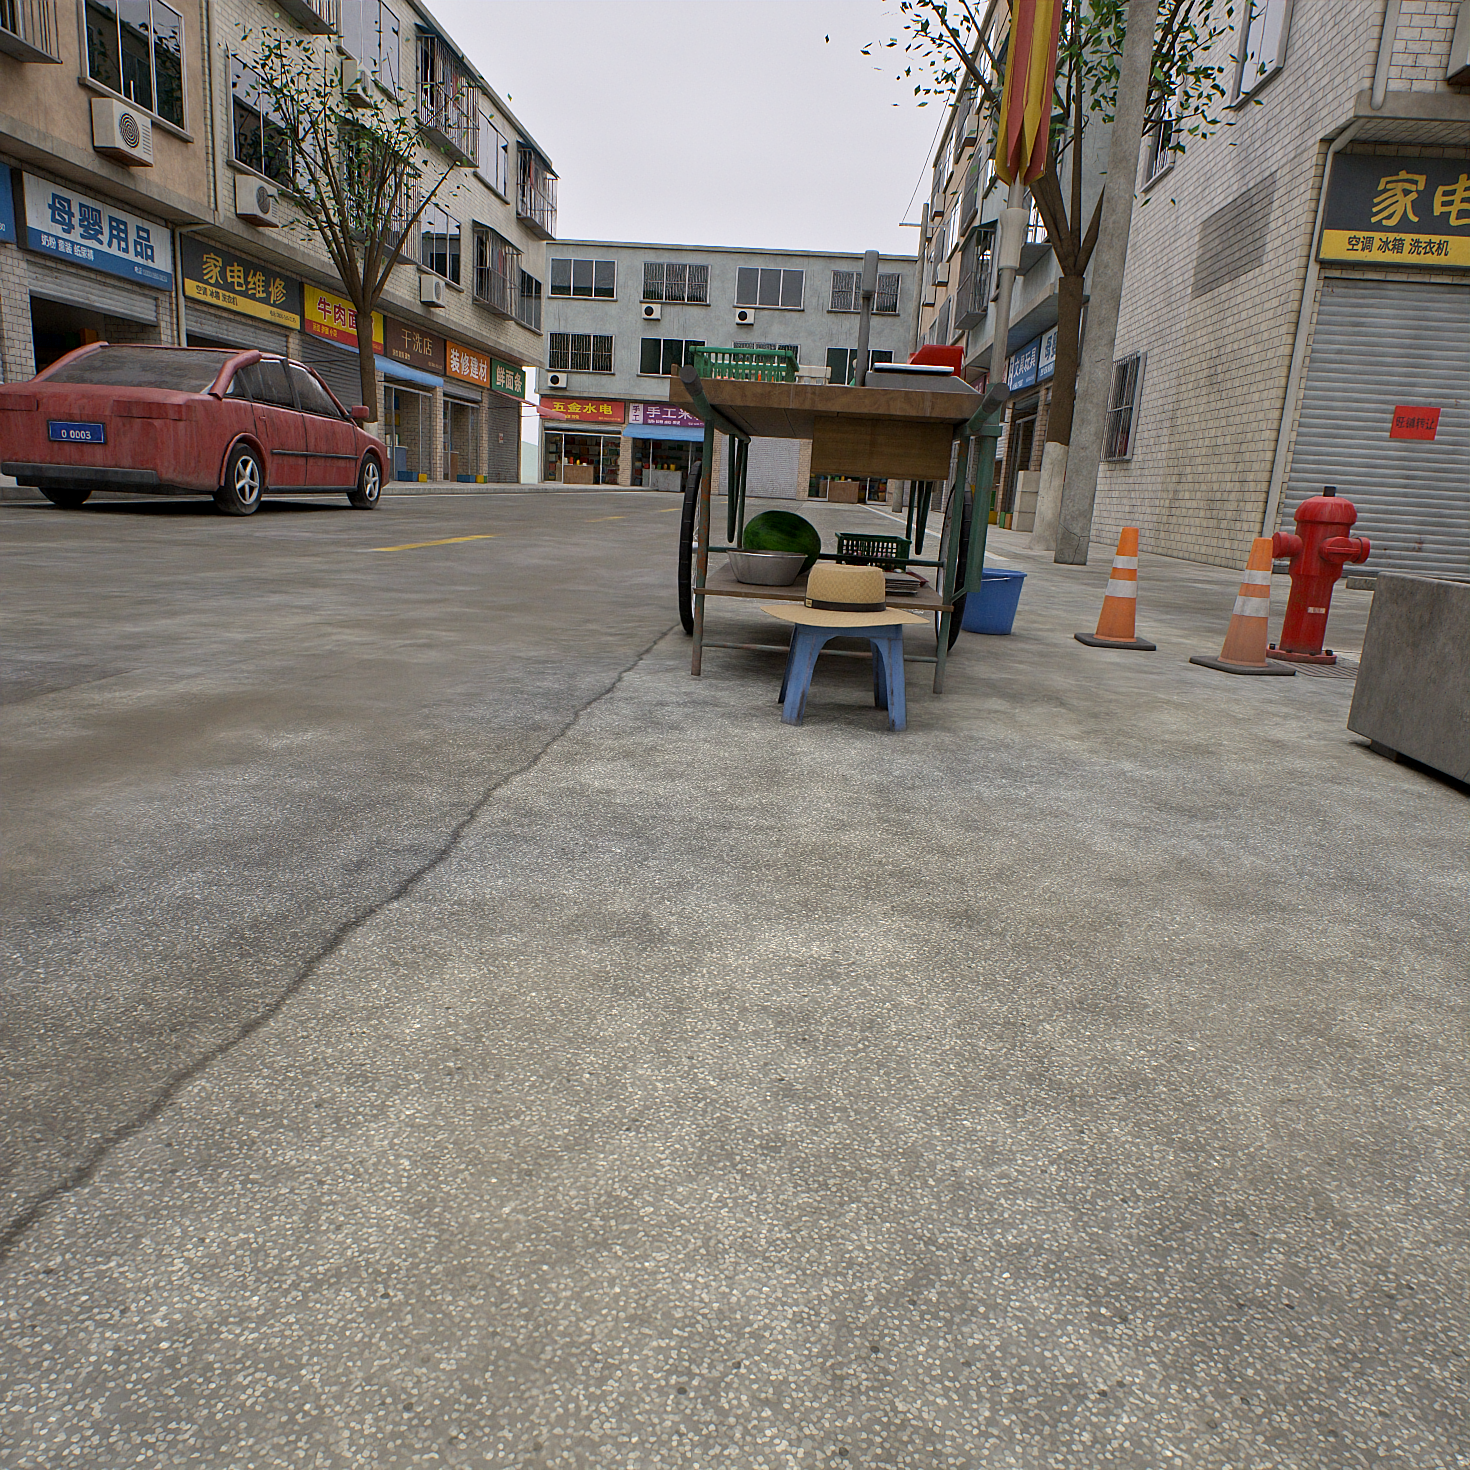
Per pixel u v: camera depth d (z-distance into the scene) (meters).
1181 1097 0.993
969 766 2.174
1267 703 3.131
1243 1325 0.717
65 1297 0.678
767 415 2.960
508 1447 0.594
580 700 2.575
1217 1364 0.682
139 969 1.112
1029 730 2.554
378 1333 0.666
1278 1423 0.640
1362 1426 0.641
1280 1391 0.664
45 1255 0.712
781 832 1.685
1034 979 1.221
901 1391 0.647
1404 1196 0.865
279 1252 0.729
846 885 1.476
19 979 1.075
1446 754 2.231
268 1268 0.714
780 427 3.500
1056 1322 0.710
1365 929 1.432
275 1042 0.990
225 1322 0.667
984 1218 0.809
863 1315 0.706
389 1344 0.658
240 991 1.080
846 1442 0.610
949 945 1.299
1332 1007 1.196
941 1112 0.945
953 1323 0.704
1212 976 1.257
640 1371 0.650
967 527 3.451
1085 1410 0.642
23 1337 0.645
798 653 2.447
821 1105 0.945
